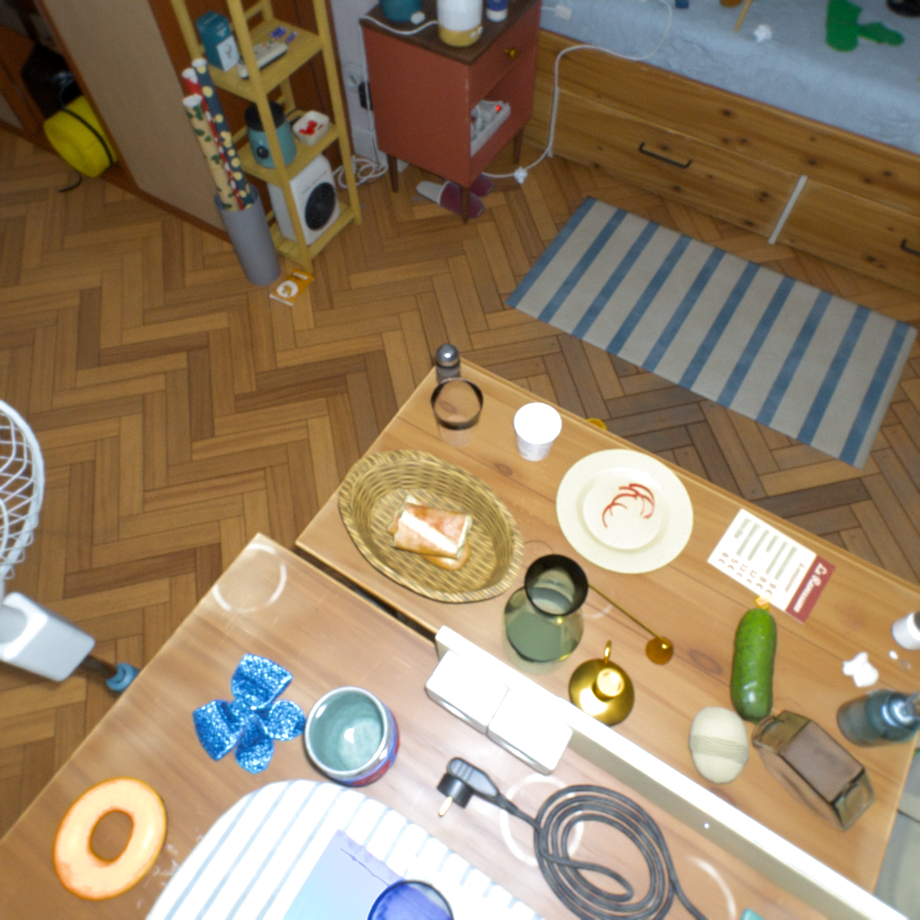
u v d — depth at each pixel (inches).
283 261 88.03
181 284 86.34
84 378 79.53
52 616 34.14
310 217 83.13
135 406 77.57
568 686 34.10
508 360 80.00
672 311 83.01
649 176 89.83
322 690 30.17
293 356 80.68
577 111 88.41
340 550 37.92
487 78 75.76
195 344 81.72
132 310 84.38
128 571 68.12
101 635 65.08
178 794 28.27
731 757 30.82
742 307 83.15
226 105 74.57
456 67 72.04
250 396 78.02
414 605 36.36
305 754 28.93
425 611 36.20
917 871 34.66
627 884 26.27
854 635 35.32
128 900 26.54
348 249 88.90
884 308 82.97
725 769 30.74
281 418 76.54
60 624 34.51
